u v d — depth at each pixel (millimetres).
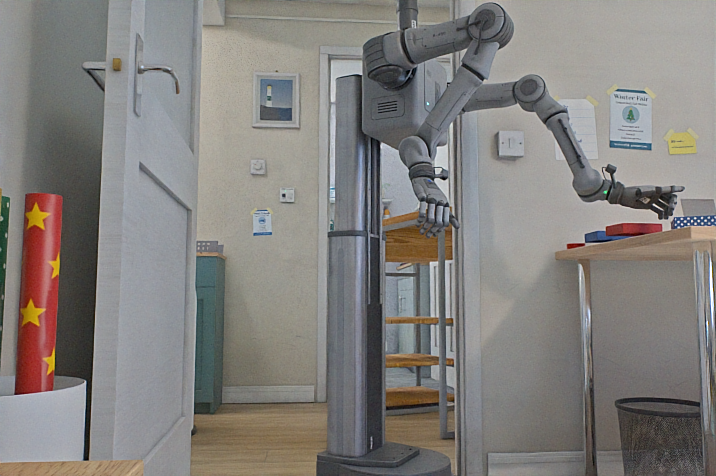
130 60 1131
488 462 1975
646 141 2142
